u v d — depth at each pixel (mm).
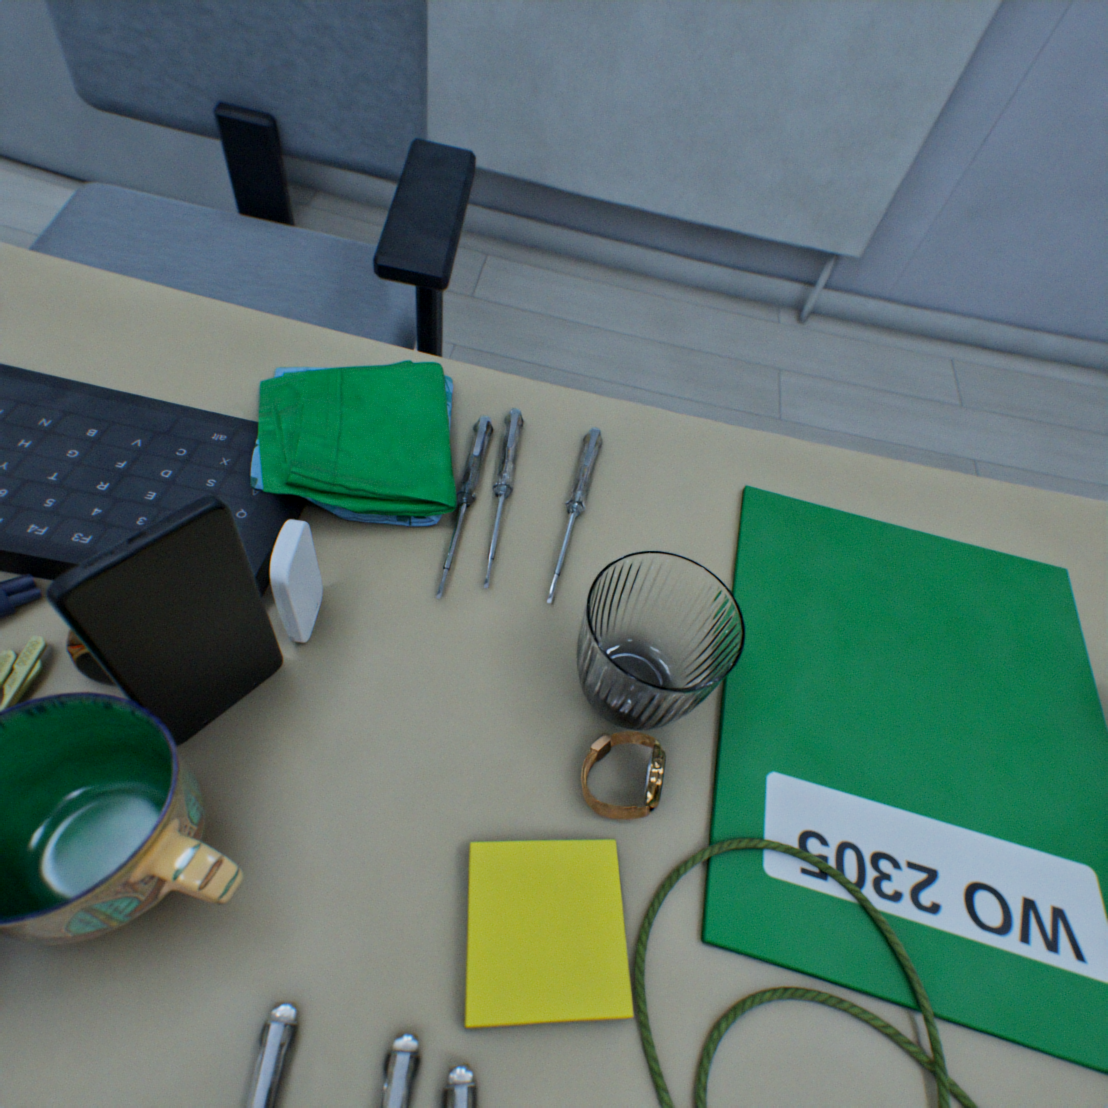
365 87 930
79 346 522
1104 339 1989
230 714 394
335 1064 319
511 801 390
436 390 527
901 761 435
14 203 1721
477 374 575
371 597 447
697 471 554
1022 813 429
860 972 367
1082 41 1517
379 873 361
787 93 1558
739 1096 336
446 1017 334
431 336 900
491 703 420
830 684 457
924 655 482
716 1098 334
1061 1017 372
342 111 950
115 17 901
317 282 977
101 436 462
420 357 575
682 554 506
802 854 389
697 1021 349
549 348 1764
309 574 403
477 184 1886
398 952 344
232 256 976
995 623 506
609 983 340
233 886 298
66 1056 310
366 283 994
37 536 409
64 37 921
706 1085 332
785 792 412
